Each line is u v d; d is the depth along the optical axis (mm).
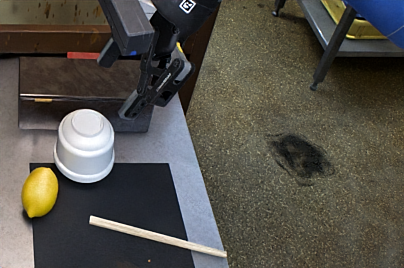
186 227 827
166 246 803
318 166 2204
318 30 2418
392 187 2148
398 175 2186
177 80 609
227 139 2285
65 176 879
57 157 855
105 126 825
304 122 2355
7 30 1010
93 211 838
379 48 2346
